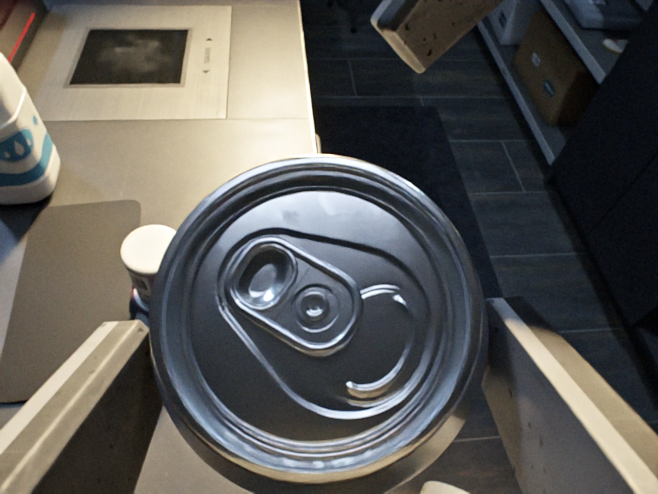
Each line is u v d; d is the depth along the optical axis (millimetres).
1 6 662
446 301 84
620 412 58
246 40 777
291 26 811
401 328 81
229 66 732
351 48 2423
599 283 1658
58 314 467
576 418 58
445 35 123
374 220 88
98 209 548
